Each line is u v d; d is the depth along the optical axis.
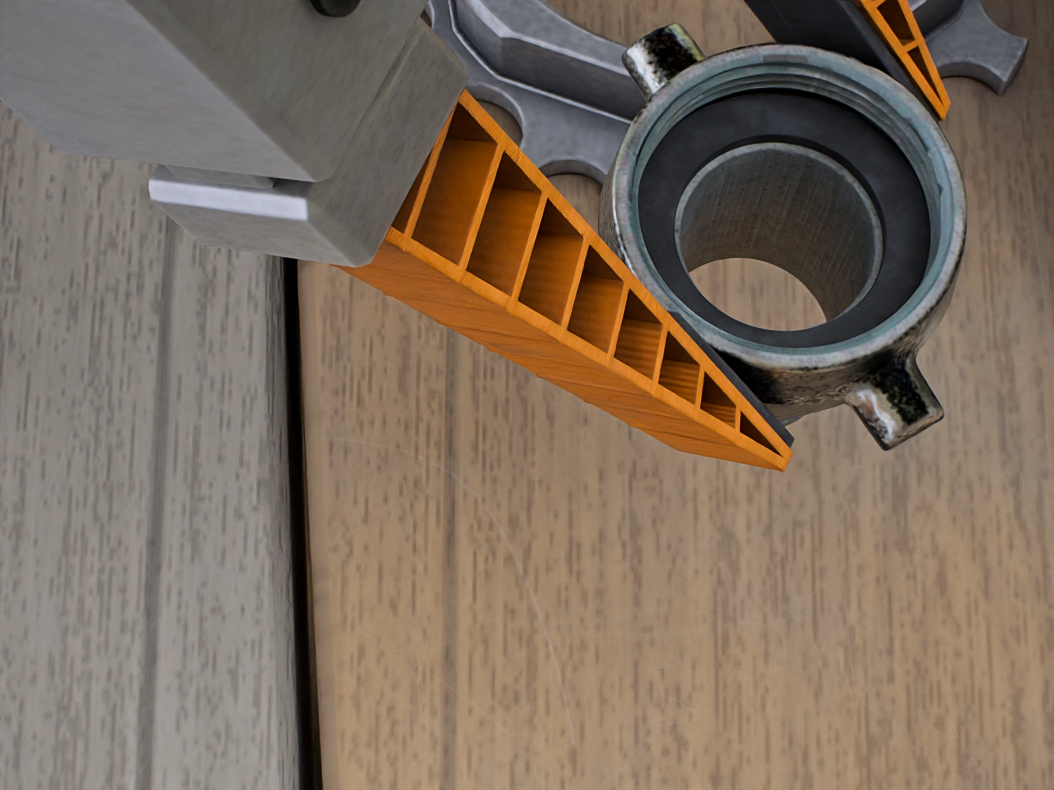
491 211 0.297
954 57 0.460
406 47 0.269
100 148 0.272
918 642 0.431
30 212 0.458
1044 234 0.456
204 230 0.281
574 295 0.300
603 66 0.442
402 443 0.443
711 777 0.423
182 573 0.436
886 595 0.434
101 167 0.461
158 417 0.445
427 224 0.289
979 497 0.439
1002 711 0.427
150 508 0.440
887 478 0.440
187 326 0.451
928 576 0.435
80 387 0.447
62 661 0.431
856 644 0.431
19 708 0.428
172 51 0.238
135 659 0.431
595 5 0.471
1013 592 0.434
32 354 0.449
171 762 0.425
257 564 0.436
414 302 0.305
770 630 0.432
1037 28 0.469
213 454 0.443
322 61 0.249
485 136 0.286
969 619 0.432
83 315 0.452
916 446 0.442
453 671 0.430
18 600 0.434
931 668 0.429
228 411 0.445
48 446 0.444
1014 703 0.427
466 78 0.276
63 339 0.450
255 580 0.435
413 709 0.428
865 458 0.442
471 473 0.441
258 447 0.443
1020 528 0.437
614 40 0.469
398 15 0.256
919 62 0.350
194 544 0.437
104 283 0.454
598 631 0.432
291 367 0.465
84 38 0.245
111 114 0.261
